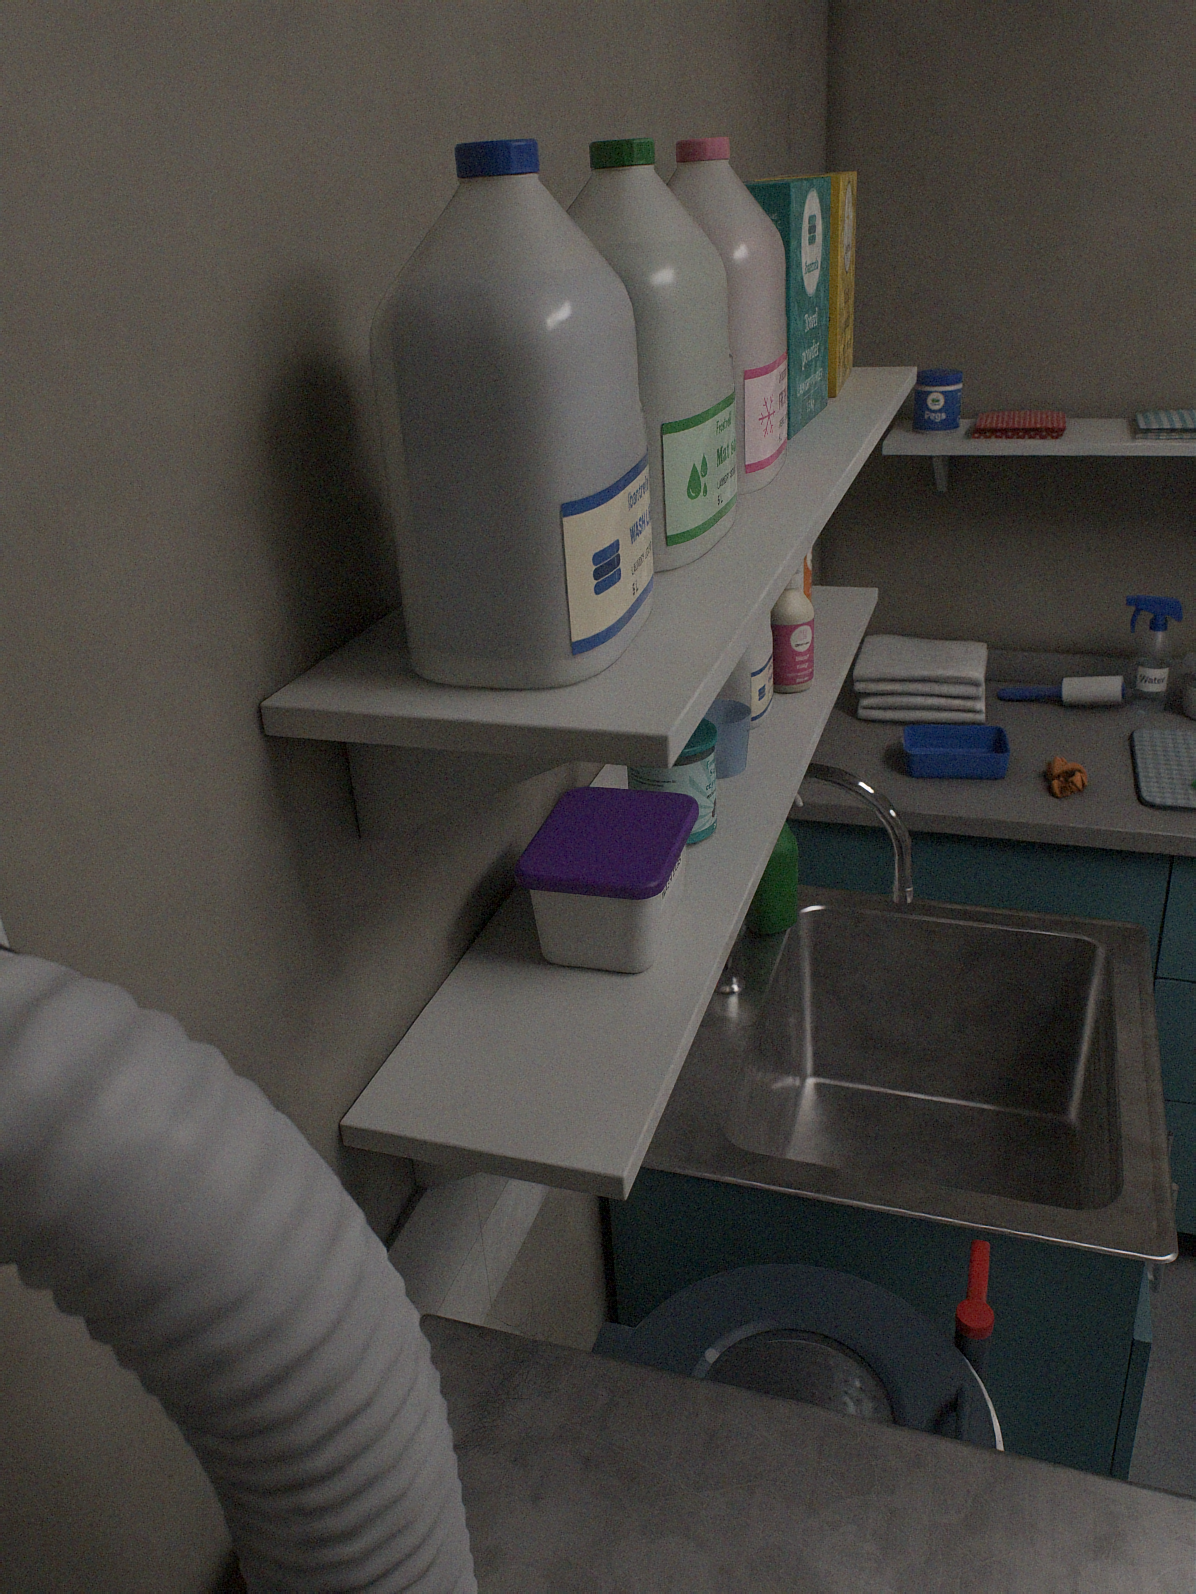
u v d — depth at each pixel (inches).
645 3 48.98
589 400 25.74
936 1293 52.48
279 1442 17.49
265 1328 16.69
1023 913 70.24
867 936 72.19
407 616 28.12
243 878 28.19
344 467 30.78
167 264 24.07
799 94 77.62
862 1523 25.85
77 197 21.73
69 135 21.44
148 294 23.64
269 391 27.56
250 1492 18.29
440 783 31.42
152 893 25.22
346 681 28.97
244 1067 28.86
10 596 21.06
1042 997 70.16
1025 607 96.46
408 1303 19.75
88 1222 15.52
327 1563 18.91
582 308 25.26
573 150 43.19
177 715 25.50
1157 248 83.73
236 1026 28.42
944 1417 43.08
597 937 37.93
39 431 21.36
